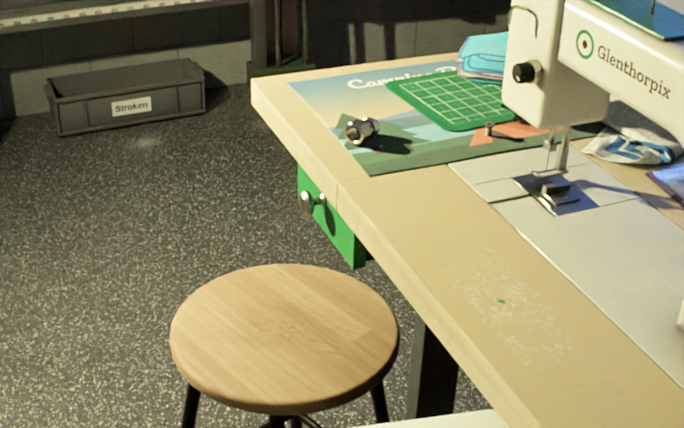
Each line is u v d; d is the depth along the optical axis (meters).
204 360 1.244
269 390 1.195
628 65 0.829
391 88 1.301
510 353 0.804
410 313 2.170
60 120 2.902
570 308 0.863
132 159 2.813
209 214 2.541
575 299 0.876
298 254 2.379
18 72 2.993
